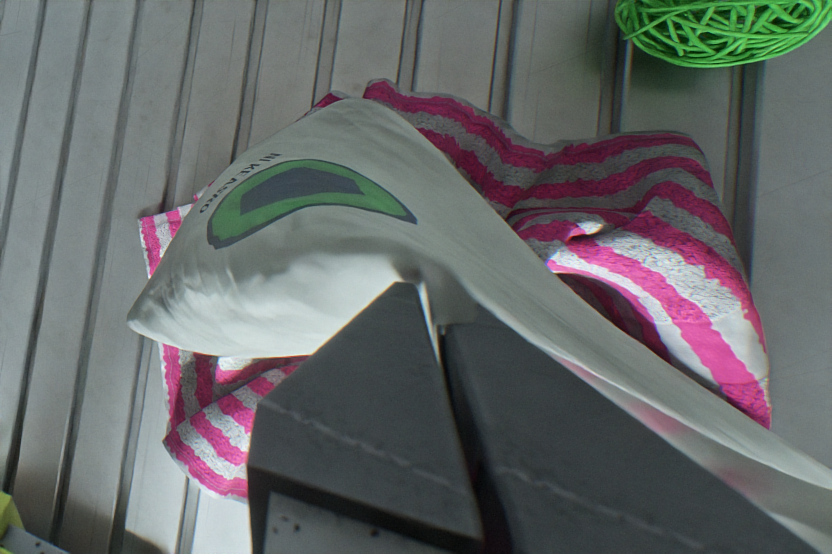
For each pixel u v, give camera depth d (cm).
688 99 27.0
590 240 24.7
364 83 34.2
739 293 21.6
